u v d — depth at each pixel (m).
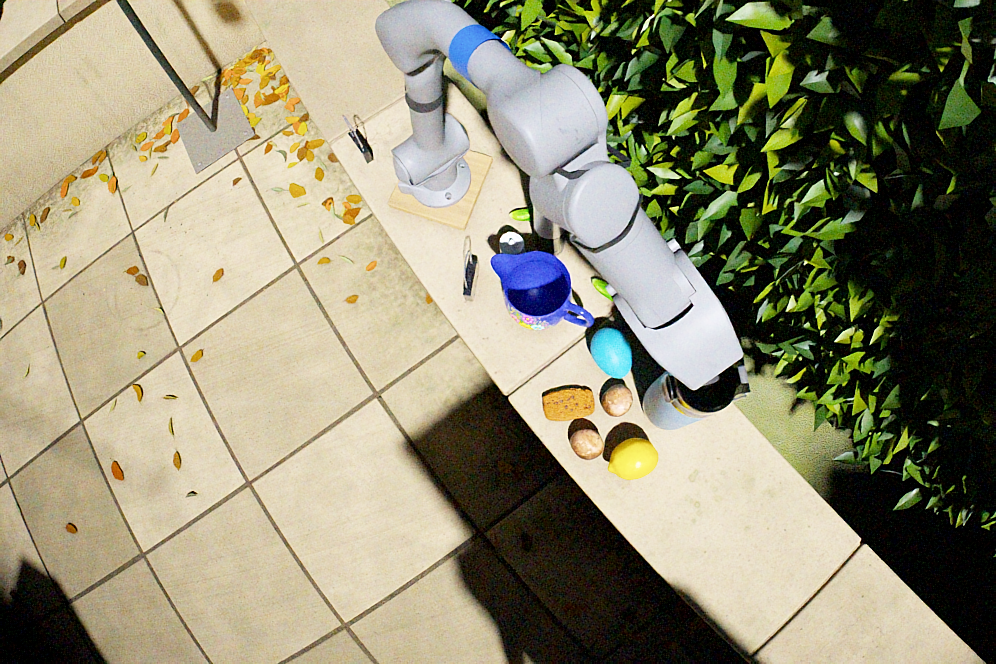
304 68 1.120
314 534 1.155
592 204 0.468
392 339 1.412
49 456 1.088
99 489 1.087
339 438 1.277
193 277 1.415
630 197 0.490
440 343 1.422
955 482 0.931
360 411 1.316
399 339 1.414
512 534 1.218
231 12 1.634
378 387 1.350
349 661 1.012
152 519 1.086
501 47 0.491
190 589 1.019
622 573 1.194
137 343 1.301
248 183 1.568
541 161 0.439
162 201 1.507
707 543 0.783
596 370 0.900
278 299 1.424
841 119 0.679
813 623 0.724
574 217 0.464
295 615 1.047
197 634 0.961
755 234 0.967
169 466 1.165
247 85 1.727
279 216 1.533
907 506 0.975
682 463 0.841
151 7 1.403
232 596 1.037
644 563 1.210
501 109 0.438
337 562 1.131
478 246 0.981
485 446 1.313
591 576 1.186
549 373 0.891
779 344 0.983
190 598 1.007
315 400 1.314
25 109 1.239
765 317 1.080
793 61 0.665
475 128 1.089
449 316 0.920
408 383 1.366
